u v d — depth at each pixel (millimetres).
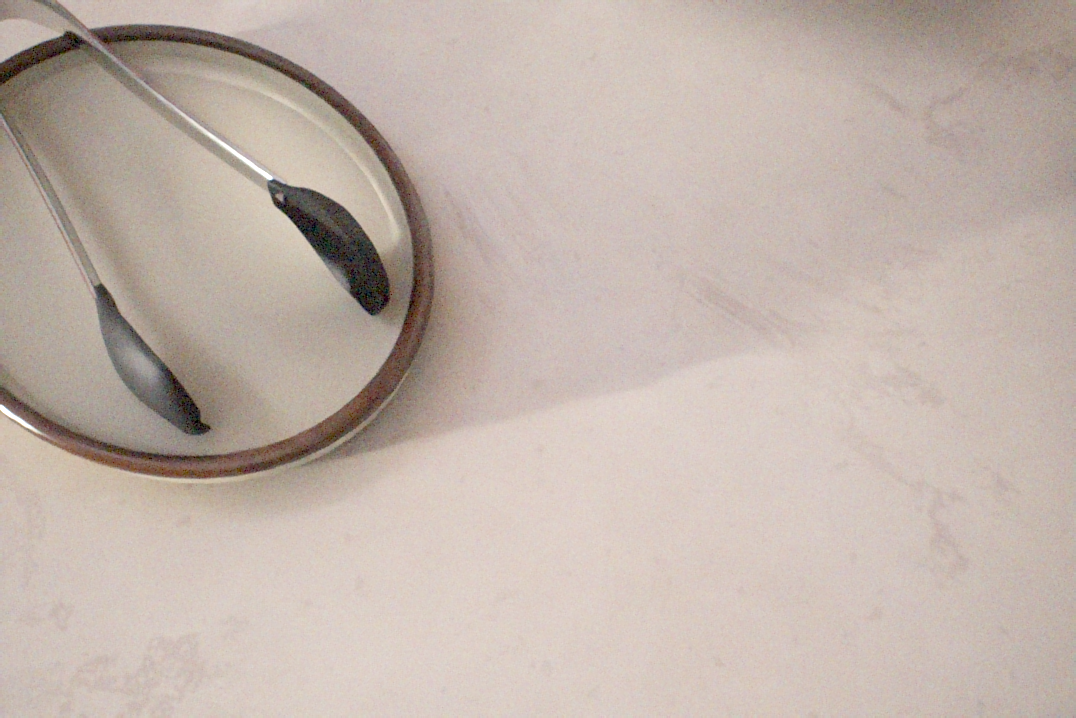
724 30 322
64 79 287
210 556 225
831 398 254
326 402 239
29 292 251
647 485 239
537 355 257
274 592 222
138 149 277
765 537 234
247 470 218
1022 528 238
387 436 243
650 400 251
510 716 210
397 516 232
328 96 275
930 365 260
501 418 247
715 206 284
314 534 229
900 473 244
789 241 279
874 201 288
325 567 225
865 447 247
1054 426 252
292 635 217
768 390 254
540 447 243
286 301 253
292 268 259
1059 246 283
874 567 231
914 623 225
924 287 273
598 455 243
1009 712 215
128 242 261
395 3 322
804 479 242
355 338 249
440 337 258
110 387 238
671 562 230
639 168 290
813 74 314
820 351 261
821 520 237
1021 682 219
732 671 217
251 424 235
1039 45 326
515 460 241
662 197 285
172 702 209
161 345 245
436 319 261
